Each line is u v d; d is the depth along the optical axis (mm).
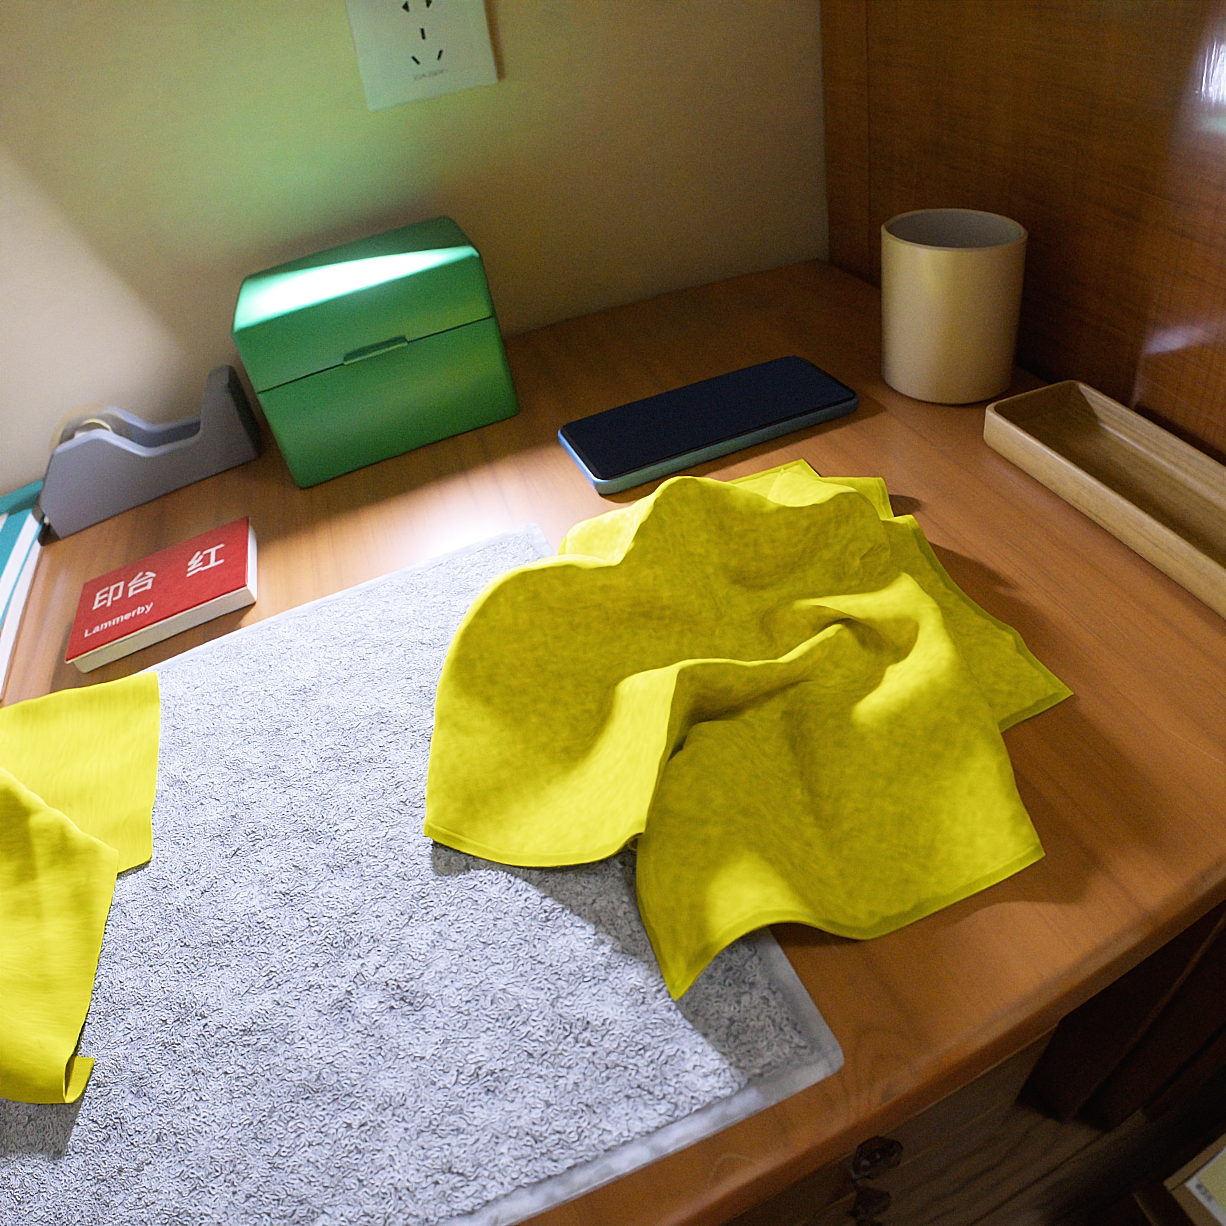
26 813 251
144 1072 197
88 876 242
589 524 372
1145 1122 823
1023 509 392
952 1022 218
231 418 450
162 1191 171
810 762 277
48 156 355
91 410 455
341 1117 193
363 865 256
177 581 360
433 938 237
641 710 269
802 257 672
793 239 658
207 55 376
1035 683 308
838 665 309
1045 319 487
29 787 268
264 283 420
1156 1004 582
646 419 451
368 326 407
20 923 227
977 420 455
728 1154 194
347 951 232
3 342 397
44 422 440
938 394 461
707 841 235
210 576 361
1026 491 403
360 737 297
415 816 270
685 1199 186
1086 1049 715
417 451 463
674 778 252
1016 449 411
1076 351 475
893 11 479
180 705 312
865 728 276
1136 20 337
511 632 306
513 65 475
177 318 457
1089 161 404
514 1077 205
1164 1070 670
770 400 461
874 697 283
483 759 276
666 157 566
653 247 605
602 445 432
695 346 543
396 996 222
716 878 224
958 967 230
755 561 333
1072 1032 729
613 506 408
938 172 515
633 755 262
